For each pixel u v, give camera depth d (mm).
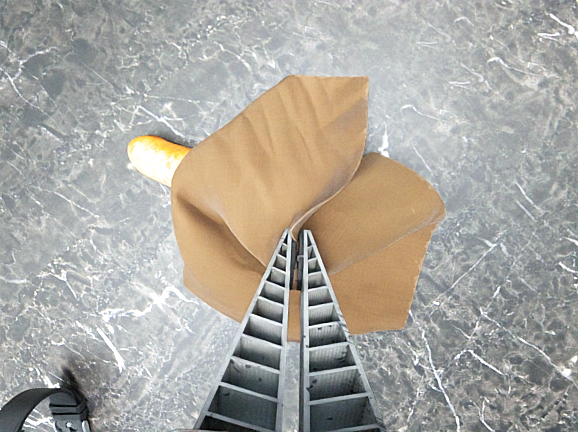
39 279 301
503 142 258
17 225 297
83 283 298
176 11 267
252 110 253
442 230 268
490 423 281
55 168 289
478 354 276
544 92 252
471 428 283
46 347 307
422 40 255
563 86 250
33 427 317
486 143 259
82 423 303
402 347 281
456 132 260
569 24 246
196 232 253
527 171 259
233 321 290
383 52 258
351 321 268
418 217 230
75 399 299
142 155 256
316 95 259
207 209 264
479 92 255
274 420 120
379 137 265
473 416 282
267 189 241
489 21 250
